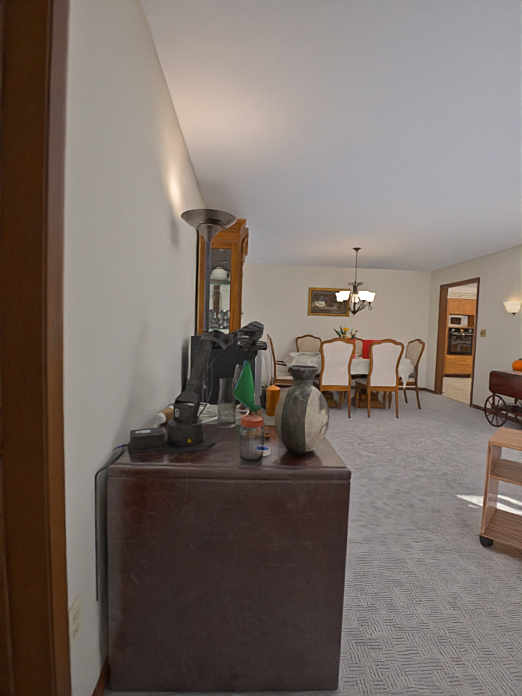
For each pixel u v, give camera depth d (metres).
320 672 1.082
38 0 0.689
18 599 0.761
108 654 1.133
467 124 1.985
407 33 1.379
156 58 1.523
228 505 1.038
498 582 1.596
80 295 0.897
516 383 4.027
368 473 2.845
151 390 1.639
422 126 2.029
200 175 2.821
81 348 0.912
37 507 0.751
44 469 0.746
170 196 1.920
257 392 2.405
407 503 2.354
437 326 6.603
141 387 1.474
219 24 1.371
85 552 0.956
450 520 2.144
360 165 2.560
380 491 2.527
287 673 1.078
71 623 0.863
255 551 1.049
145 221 1.459
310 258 6.054
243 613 1.060
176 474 1.027
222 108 1.929
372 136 2.163
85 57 0.865
